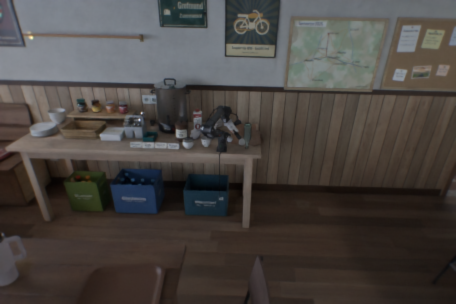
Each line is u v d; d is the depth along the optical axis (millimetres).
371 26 2413
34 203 2936
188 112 2821
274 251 2428
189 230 2633
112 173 3171
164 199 3036
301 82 2644
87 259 1382
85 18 2457
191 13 2409
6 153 2814
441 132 2844
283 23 2432
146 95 2731
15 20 2473
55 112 2775
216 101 2762
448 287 2149
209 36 2496
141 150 2289
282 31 2461
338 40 2470
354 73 2594
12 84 2733
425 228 2715
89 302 1182
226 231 2629
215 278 2180
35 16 2460
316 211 2908
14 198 2808
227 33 2474
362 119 2805
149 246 1462
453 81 2602
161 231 2614
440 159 2981
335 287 2130
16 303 1176
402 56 2516
